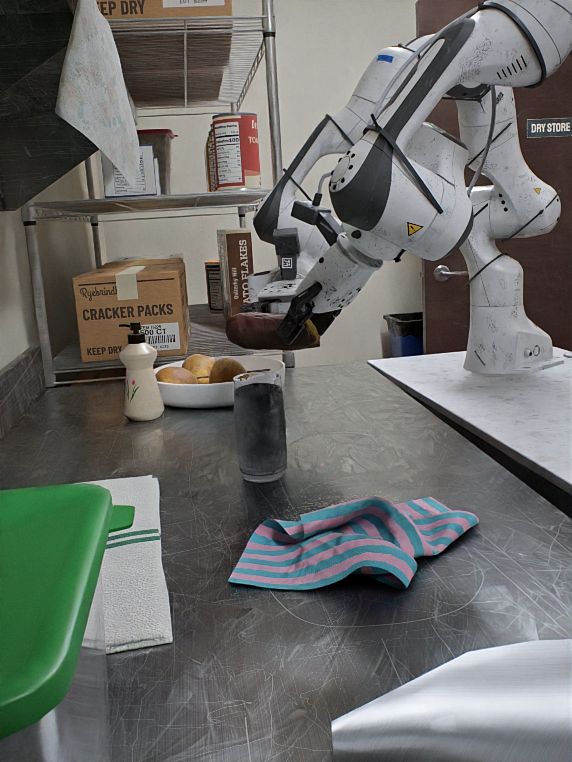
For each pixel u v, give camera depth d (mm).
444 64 787
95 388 1590
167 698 527
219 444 1133
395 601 642
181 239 3429
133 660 576
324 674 544
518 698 364
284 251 1278
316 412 1286
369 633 595
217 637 602
